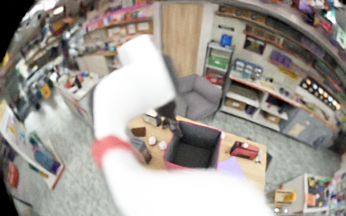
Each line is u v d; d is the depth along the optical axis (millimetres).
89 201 1106
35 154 699
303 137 1891
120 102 162
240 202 66
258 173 781
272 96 2016
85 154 1598
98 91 154
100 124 139
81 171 1382
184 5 1580
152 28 2067
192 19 1778
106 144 120
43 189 806
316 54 981
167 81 171
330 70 1015
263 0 687
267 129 2276
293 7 508
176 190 79
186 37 2116
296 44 1218
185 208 67
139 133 949
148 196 78
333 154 1742
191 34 2034
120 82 156
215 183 82
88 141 1776
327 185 722
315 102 1664
